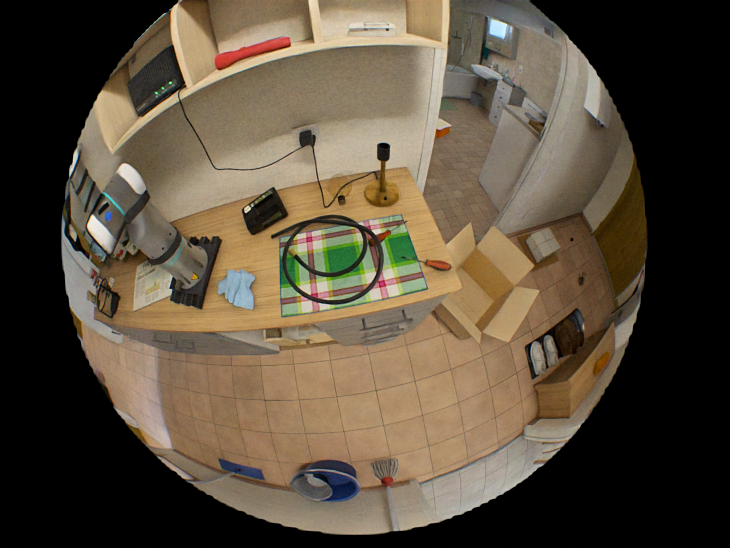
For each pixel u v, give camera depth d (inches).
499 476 19.57
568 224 64.65
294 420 40.34
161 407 35.31
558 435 12.63
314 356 49.97
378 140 28.07
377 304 21.67
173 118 17.35
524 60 64.73
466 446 31.77
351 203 29.18
